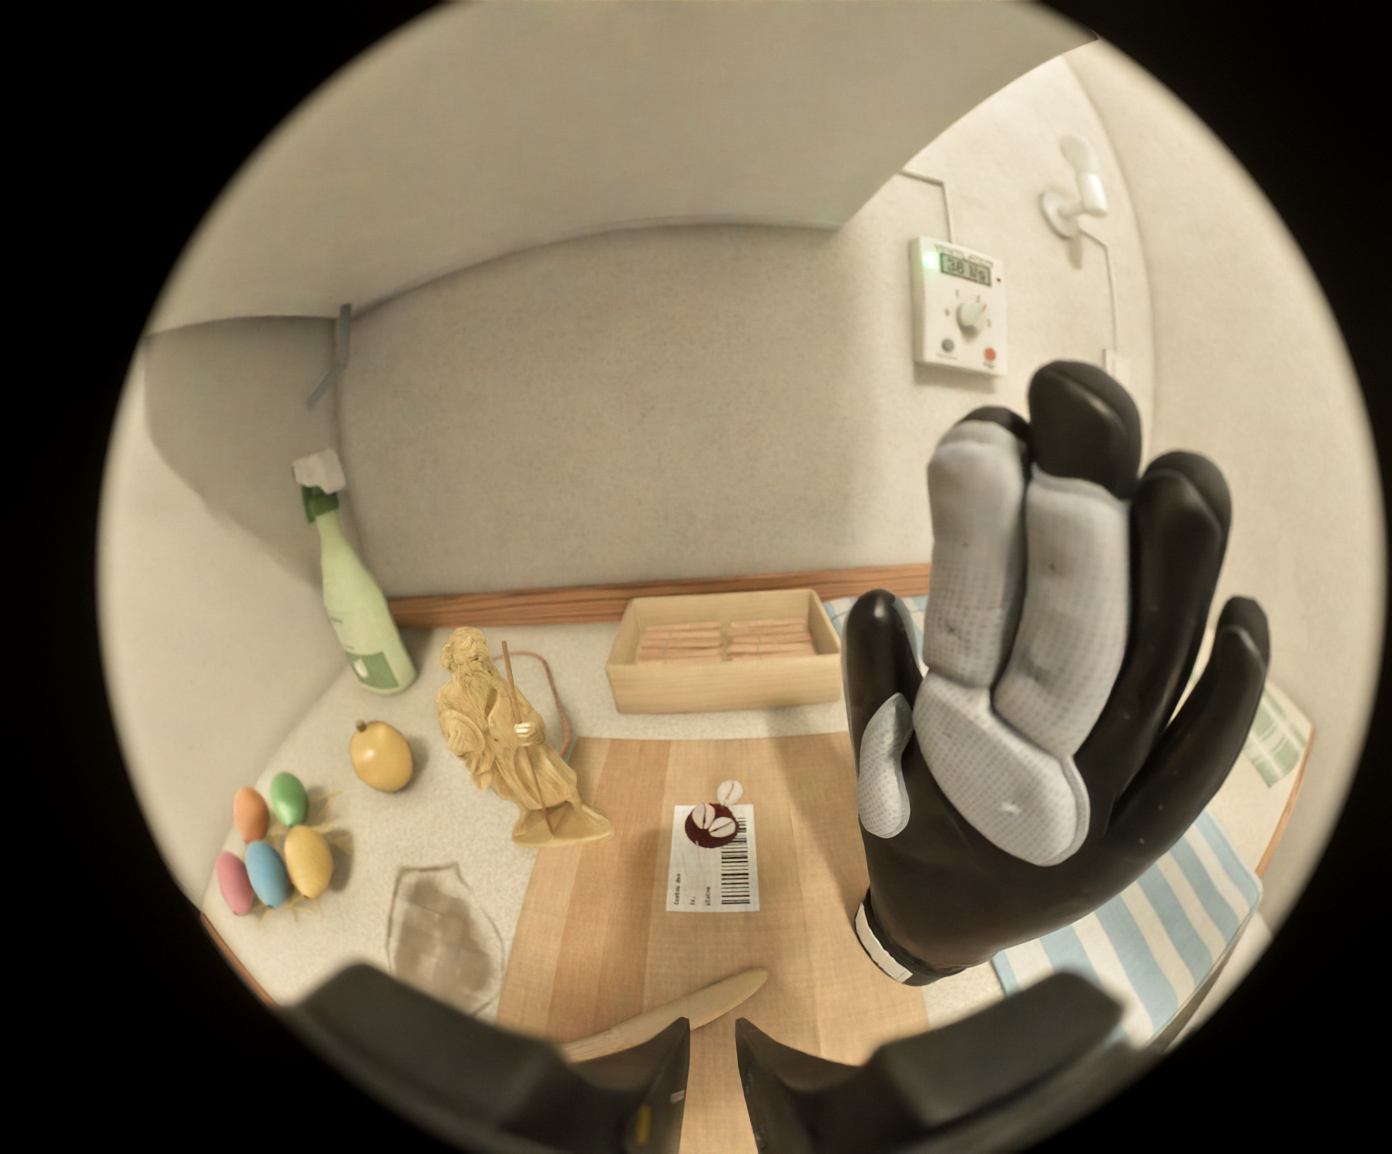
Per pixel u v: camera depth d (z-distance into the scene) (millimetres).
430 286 276
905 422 404
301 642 259
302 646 260
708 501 422
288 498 242
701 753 272
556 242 286
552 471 389
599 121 115
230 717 127
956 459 65
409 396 325
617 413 373
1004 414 61
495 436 364
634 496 411
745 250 315
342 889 108
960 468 65
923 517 454
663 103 108
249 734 148
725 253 315
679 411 380
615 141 141
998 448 60
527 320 319
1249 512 236
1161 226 200
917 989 106
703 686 304
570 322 327
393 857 152
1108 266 304
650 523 425
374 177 73
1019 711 66
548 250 289
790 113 122
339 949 65
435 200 136
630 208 245
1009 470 59
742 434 396
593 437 380
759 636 372
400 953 91
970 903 78
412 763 217
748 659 340
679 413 381
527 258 288
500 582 432
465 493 384
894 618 104
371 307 258
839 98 102
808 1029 95
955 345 344
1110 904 105
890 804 103
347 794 182
